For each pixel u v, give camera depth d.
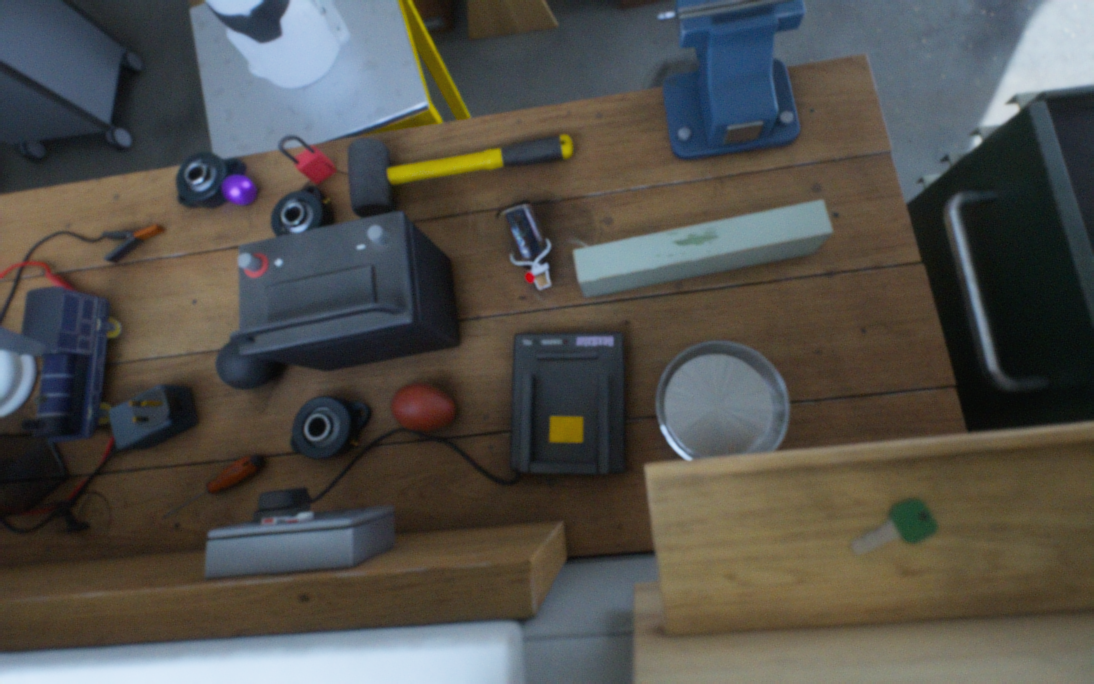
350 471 0.646
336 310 0.519
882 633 0.274
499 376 0.649
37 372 0.735
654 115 0.703
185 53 2.012
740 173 0.672
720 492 0.311
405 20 0.908
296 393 0.677
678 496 0.313
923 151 1.566
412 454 0.641
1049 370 0.614
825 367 0.603
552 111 0.724
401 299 0.520
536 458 0.591
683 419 0.598
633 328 0.642
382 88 0.841
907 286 0.612
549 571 0.473
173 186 0.775
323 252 0.543
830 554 0.296
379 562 0.456
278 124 0.850
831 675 0.235
